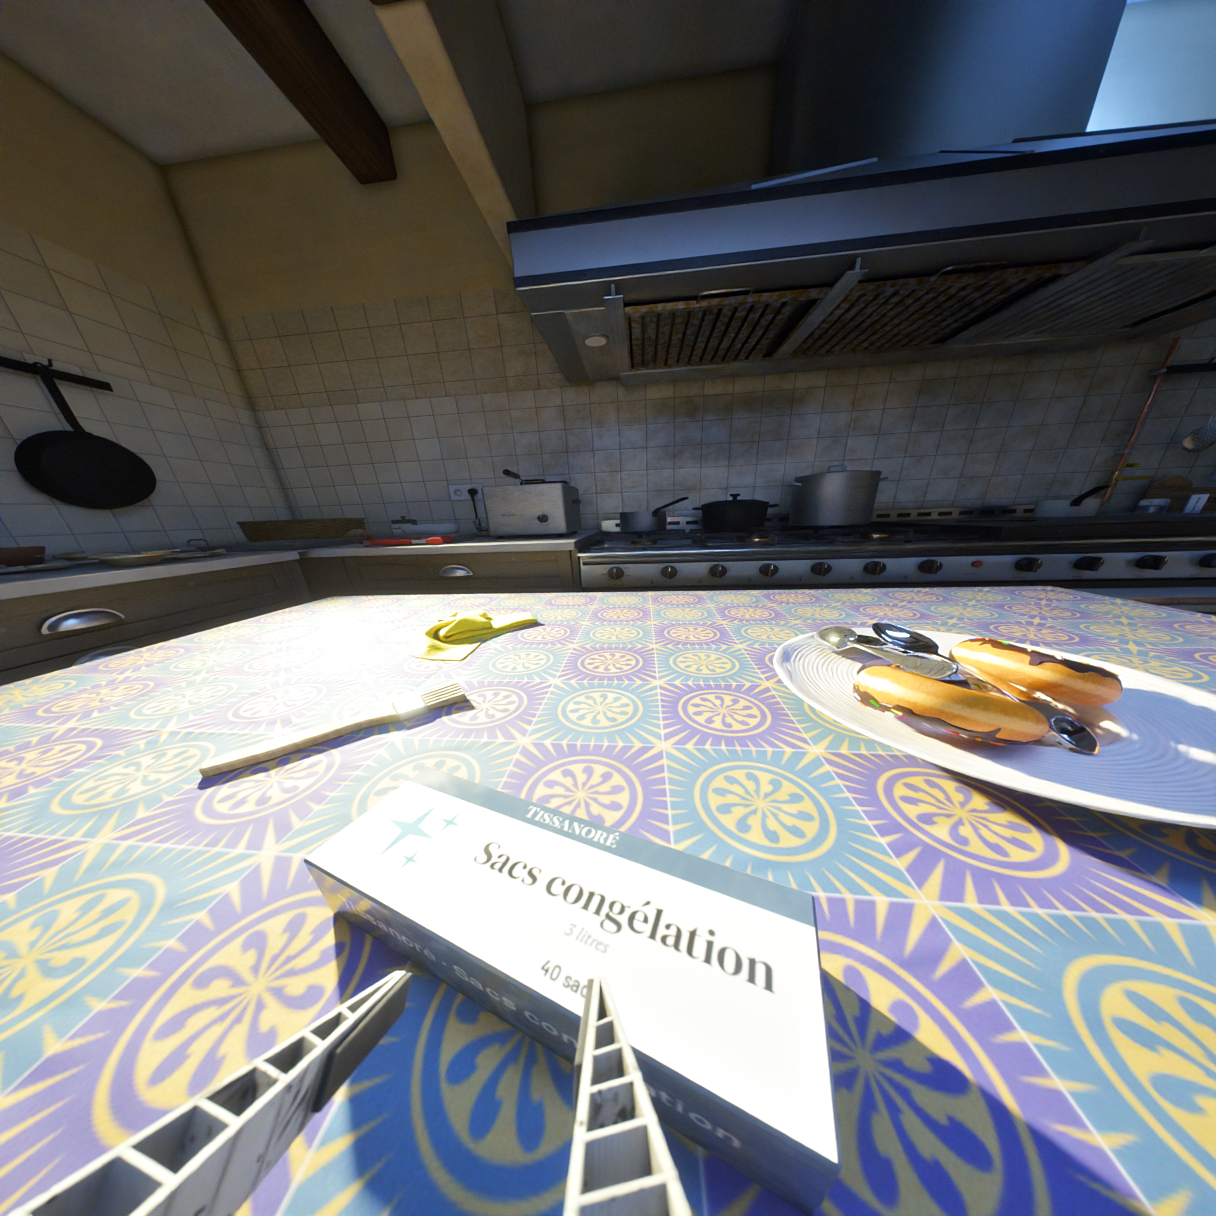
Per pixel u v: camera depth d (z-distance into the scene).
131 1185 0.051
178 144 1.236
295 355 1.500
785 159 1.041
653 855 0.162
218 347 1.476
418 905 0.145
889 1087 0.120
